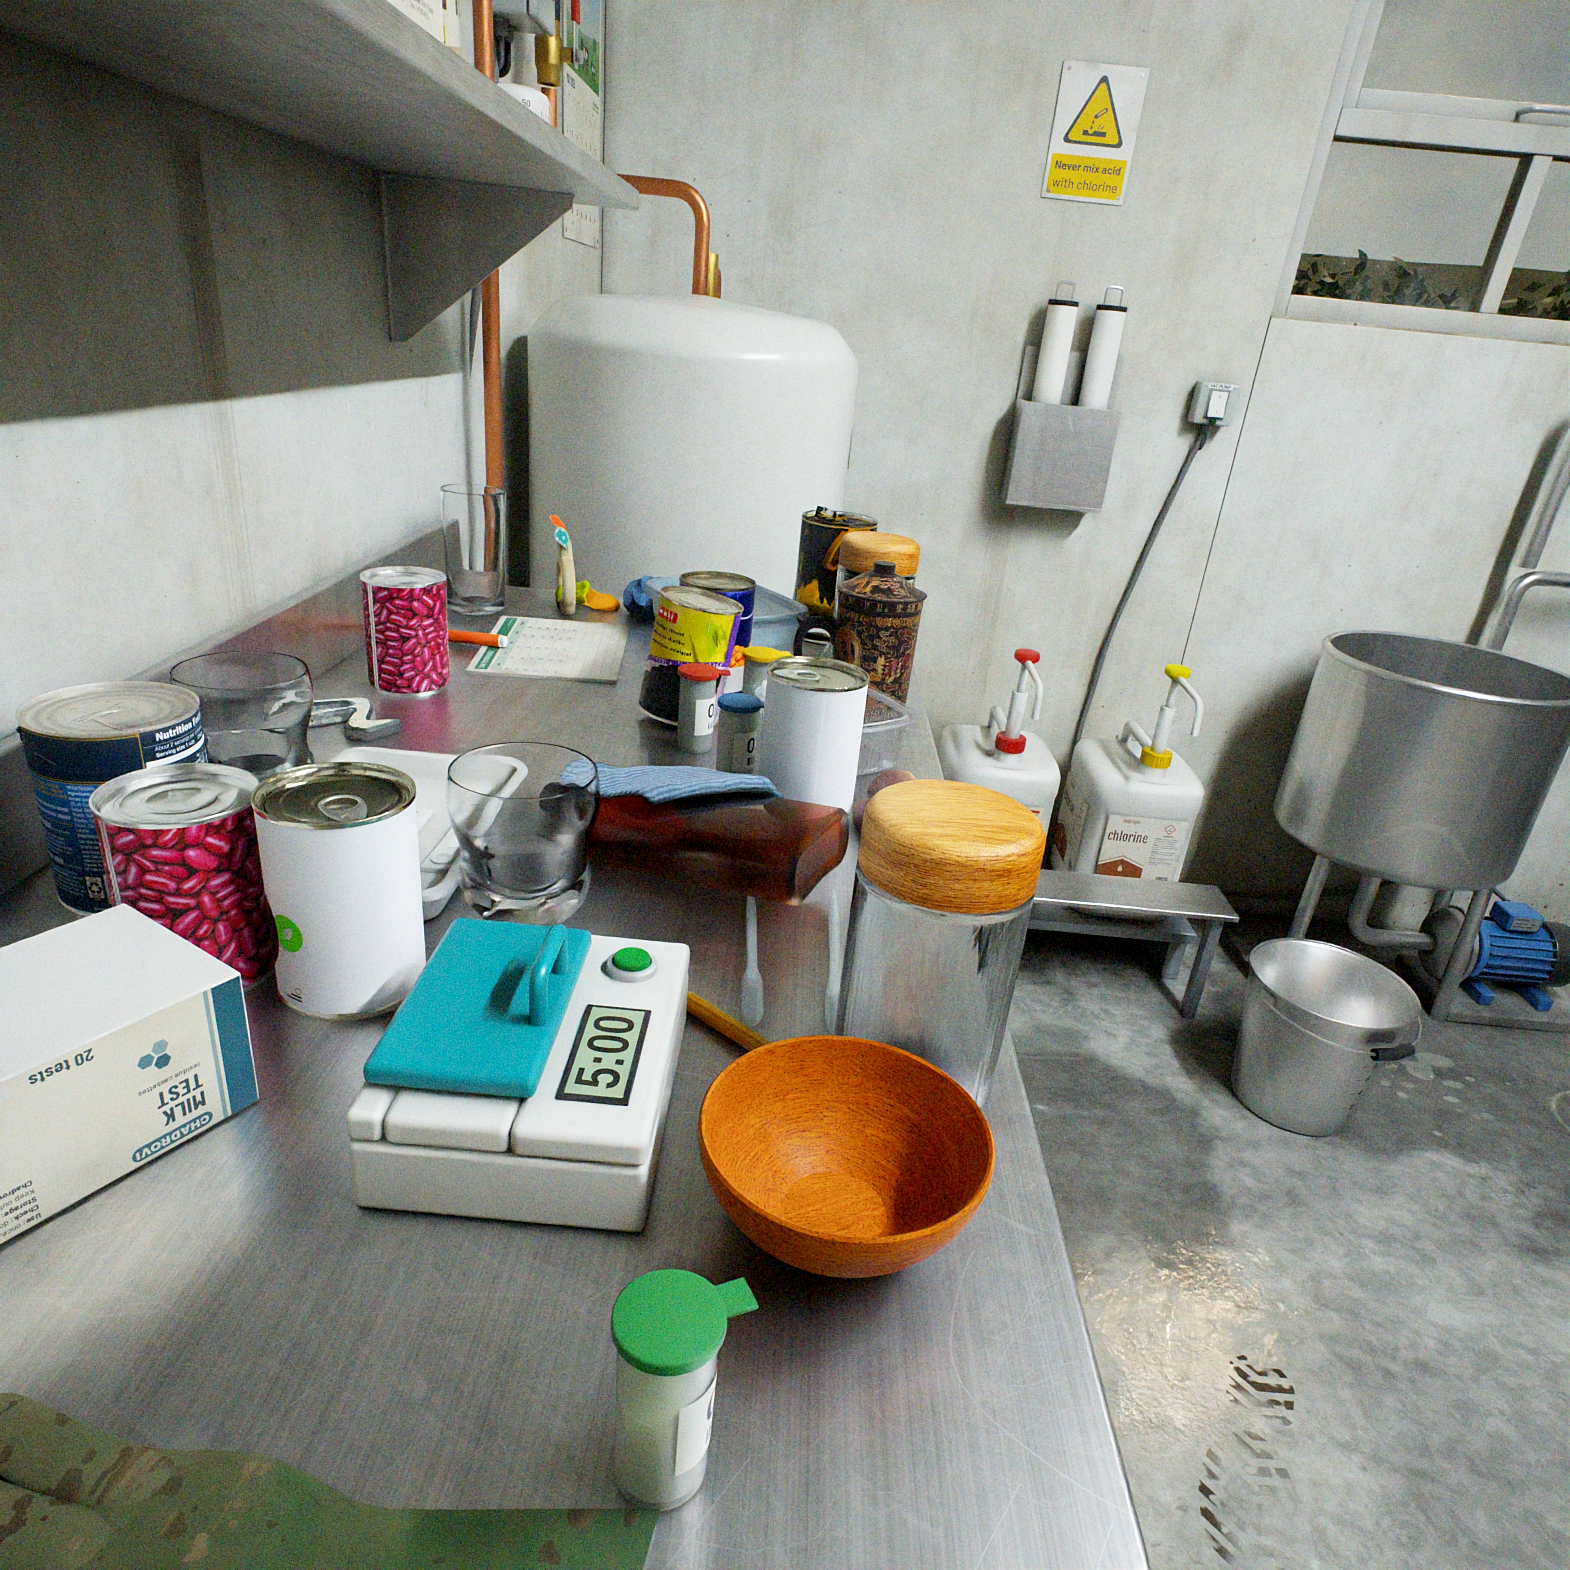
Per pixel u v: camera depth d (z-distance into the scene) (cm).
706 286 153.9
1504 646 239.3
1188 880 266.3
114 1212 41.9
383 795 53.6
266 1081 49.4
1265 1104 194.2
